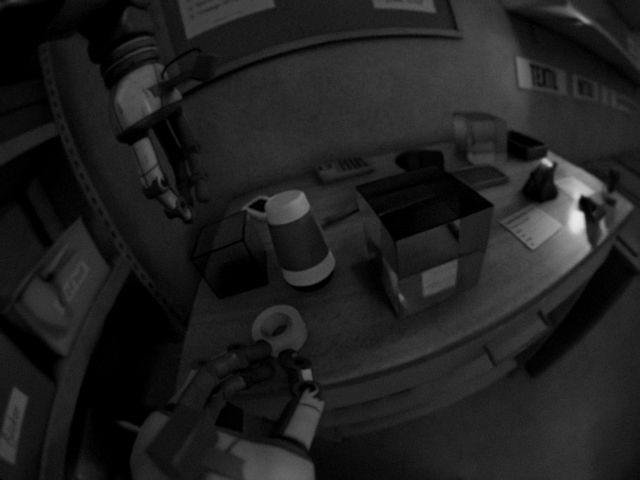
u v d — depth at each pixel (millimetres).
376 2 333
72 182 450
